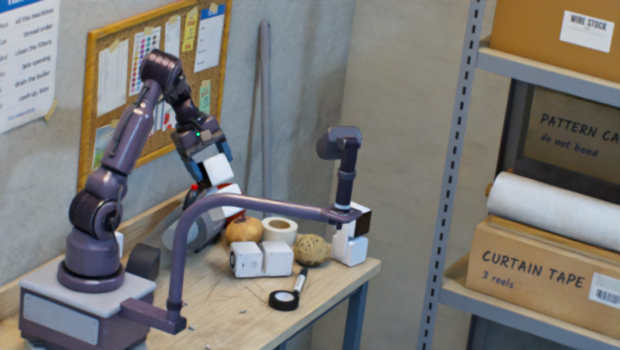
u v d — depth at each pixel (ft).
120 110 12.012
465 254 14.471
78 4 11.240
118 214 10.519
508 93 14.328
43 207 11.540
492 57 13.001
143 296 10.780
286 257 12.433
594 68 12.755
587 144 13.948
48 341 10.736
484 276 13.707
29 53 10.888
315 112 14.971
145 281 10.857
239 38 13.349
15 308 11.469
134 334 10.813
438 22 14.731
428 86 14.951
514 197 13.462
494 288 13.691
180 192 13.190
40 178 11.410
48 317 10.648
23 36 10.779
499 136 14.751
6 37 10.623
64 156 11.596
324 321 16.184
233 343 11.458
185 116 11.683
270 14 13.701
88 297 10.556
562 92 14.002
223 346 11.402
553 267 13.373
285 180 14.811
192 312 11.813
